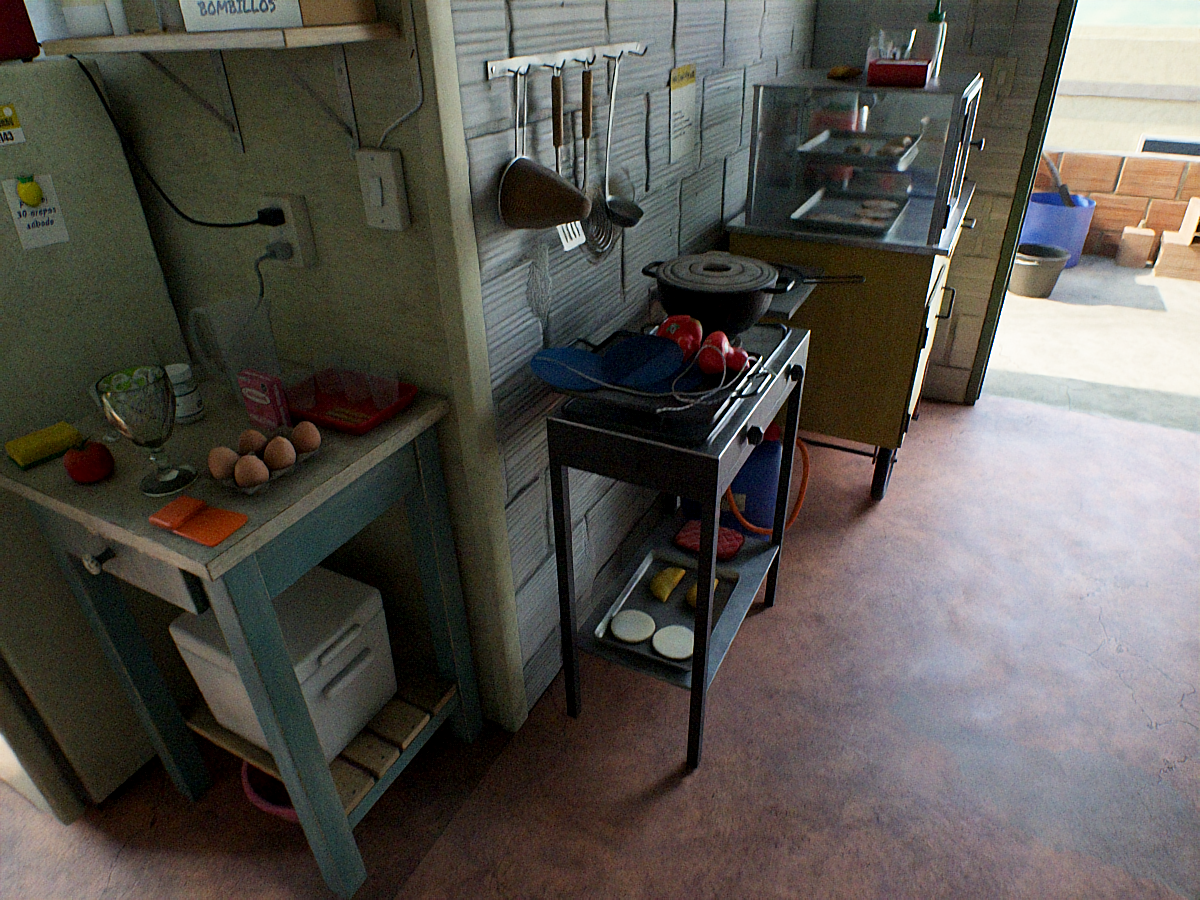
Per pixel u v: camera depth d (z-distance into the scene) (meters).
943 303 2.822
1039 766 1.575
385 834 1.489
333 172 1.159
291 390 1.261
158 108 1.273
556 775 1.597
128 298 1.326
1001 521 2.309
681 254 1.951
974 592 2.042
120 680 1.382
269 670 1.069
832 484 2.508
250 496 1.031
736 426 1.273
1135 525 2.272
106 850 1.464
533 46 1.181
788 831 1.473
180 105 1.246
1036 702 1.719
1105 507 2.356
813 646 1.892
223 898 1.382
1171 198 4.249
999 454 2.641
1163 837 1.427
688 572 1.823
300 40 0.853
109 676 1.454
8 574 1.244
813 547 2.229
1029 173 2.488
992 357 3.333
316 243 1.250
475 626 1.565
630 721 1.713
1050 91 2.353
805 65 2.591
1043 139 2.477
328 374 1.326
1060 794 1.516
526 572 1.568
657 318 1.903
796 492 2.475
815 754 1.622
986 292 2.731
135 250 1.317
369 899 1.378
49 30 1.309
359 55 1.034
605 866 1.424
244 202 1.285
